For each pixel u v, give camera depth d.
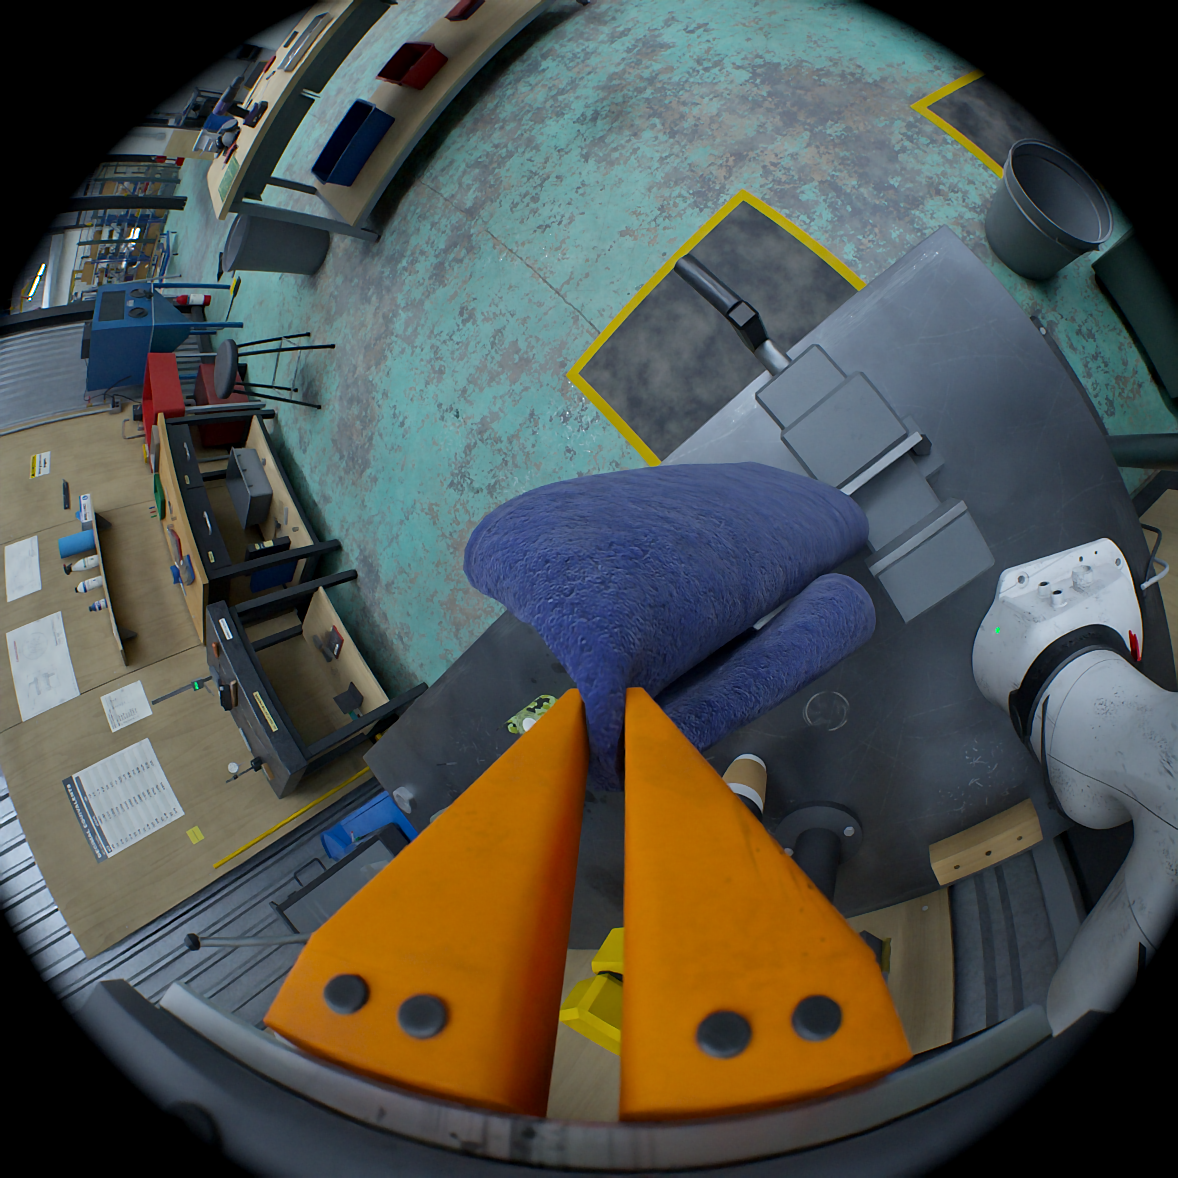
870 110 0.584
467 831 0.050
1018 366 0.245
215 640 1.623
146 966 0.902
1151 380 0.434
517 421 1.557
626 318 1.238
